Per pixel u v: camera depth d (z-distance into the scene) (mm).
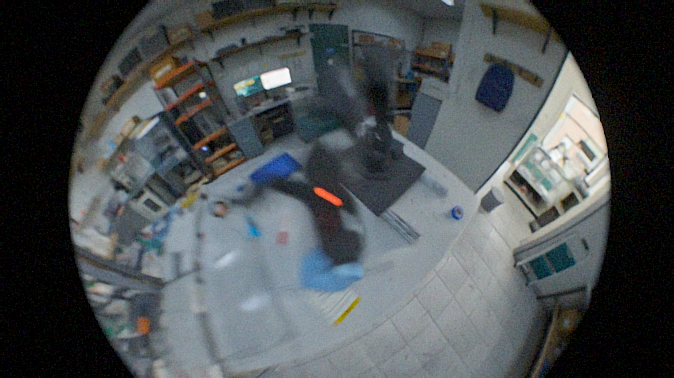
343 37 1633
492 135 772
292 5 764
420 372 436
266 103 1743
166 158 1126
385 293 316
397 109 3199
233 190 591
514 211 1118
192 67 725
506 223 1049
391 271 352
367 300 309
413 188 527
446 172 577
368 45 180
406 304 829
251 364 175
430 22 1442
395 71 106
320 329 266
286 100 1701
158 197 1217
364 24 1490
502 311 505
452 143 1260
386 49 162
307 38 1438
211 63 968
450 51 1585
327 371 537
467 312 649
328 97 87
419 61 2368
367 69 92
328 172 101
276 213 495
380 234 425
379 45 172
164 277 296
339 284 264
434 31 1578
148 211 1109
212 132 1490
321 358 610
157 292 213
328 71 2123
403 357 557
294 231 448
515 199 1234
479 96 621
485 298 662
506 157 709
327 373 525
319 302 312
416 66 2748
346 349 655
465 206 452
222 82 1301
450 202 471
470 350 417
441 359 461
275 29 1092
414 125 1762
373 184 505
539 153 664
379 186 497
